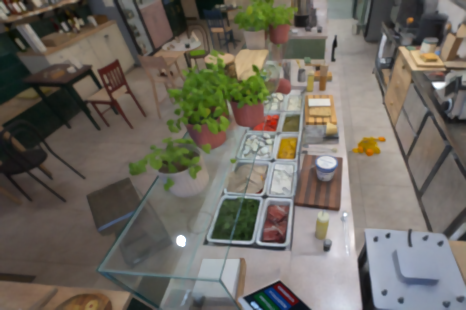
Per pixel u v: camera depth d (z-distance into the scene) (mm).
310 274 1114
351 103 3960
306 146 1665
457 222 1851
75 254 2212
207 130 887
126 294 1051
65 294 1057
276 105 2113
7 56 3298
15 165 2379
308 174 1510
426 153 2323
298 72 2421
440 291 1101
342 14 7860
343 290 1062
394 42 3387
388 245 1263
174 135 3453
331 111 2012
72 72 3147
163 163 769
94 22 4175
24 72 3479
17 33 3410
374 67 4633
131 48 4932
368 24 5703
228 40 6128
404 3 3586
